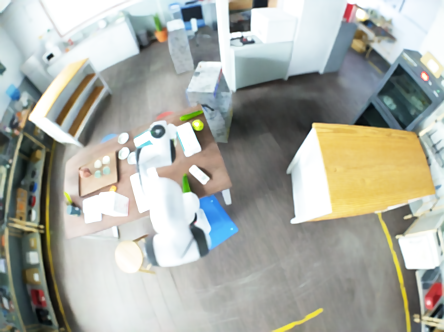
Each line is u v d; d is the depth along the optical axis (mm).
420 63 767
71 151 2309
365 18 2482
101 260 1610
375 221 1597
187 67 2749
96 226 1077
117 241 1712
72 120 2230
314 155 1185
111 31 2567
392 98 1448
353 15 1602
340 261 1477
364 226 1595
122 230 1766
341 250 1526
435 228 945
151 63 3061
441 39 547
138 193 1171
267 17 1594
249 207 1813
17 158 1914
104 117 2534
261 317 1321
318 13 1560
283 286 1445
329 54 2273
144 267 1589
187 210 789
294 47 2020
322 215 1080
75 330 1127
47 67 2309
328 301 1306
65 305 1285
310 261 1523
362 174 956
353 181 943
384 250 1430
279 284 1458
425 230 1078
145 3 2689
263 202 1825
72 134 2127
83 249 1659
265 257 1588
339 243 1561
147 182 564
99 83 2490
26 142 2220
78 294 1390
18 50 1696
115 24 2500
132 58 3270
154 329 1277
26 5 1035
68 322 1166
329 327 1162
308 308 1307
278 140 2123
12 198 1611
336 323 1168
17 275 1114
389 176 928
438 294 732
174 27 2096
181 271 1570
